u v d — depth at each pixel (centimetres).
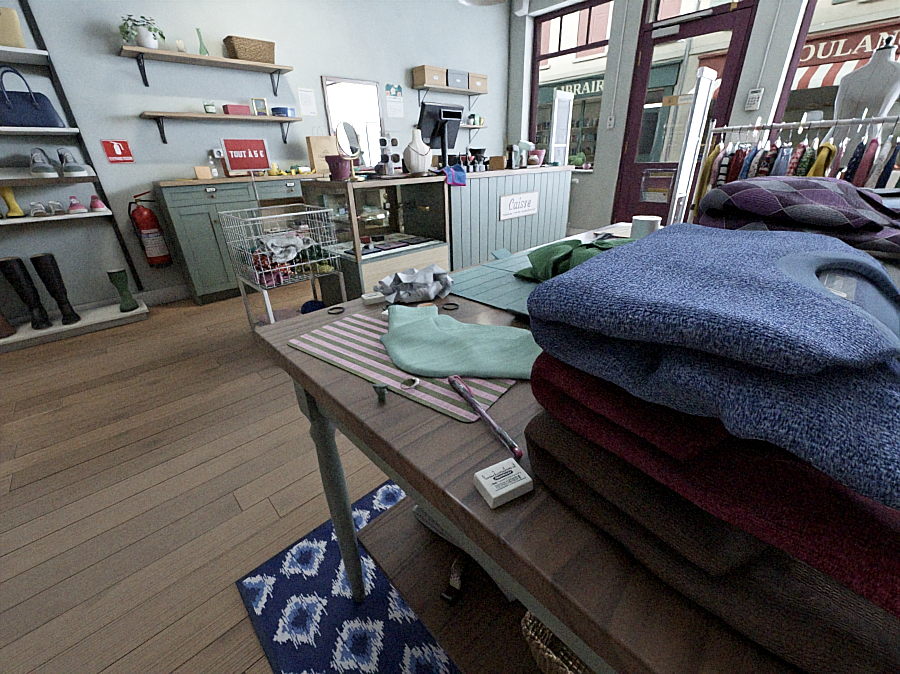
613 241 82.8
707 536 23.3
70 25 233.9
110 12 243.5
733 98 345.3
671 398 19.8
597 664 31.7
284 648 86.0
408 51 389.9
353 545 85.6
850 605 22.3
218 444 150.3
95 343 240.8
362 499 123.3
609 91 414.1
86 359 220.9
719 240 31.0
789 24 304.4
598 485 26.7
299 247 203.5
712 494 21.1
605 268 25.2
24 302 243.5
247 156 205.5
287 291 326.4
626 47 389.8
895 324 22.6
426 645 85.8
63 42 233.9
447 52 421.7
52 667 84.5
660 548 24.8
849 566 17.0
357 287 218.4
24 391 190.8
